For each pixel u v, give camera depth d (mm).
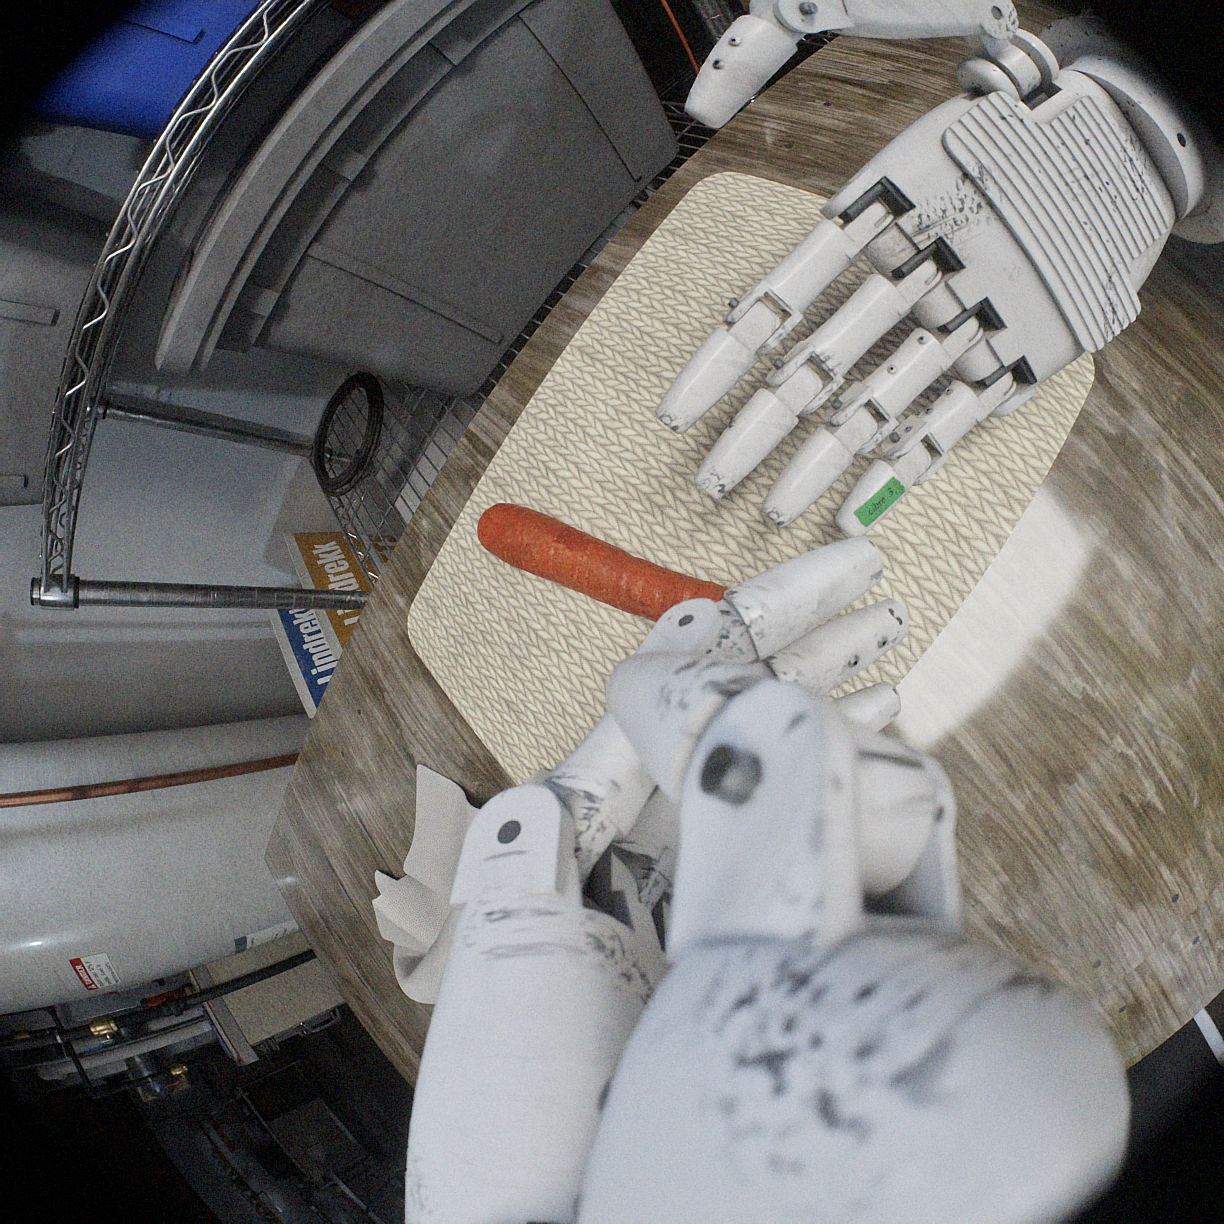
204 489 692
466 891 53
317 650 924
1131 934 86
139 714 853
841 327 101
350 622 828
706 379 112
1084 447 114
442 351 459
